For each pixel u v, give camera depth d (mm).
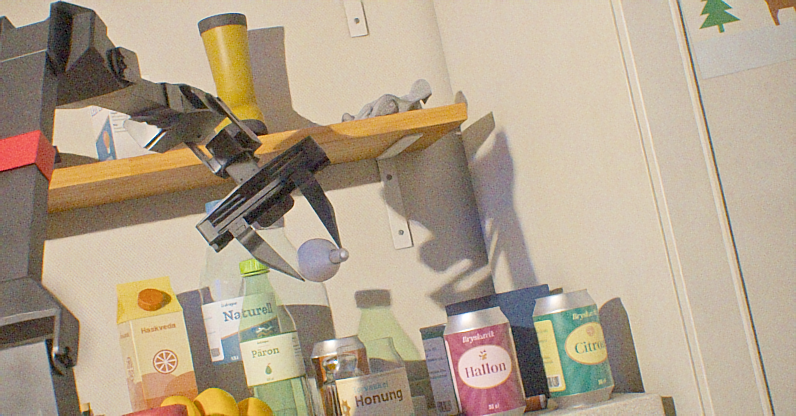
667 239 1324
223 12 1857
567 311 1376
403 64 1902
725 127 1340
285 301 1820
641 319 1413
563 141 1533
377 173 1872
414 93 1742
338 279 1840
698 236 1317
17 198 1006
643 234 1371
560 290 1626
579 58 1448
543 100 1570
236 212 1386
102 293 1770
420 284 1863
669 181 1319
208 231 1384
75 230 1774
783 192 1343
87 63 1109
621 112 1370
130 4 1831
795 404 1315
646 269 1379
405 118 1666
